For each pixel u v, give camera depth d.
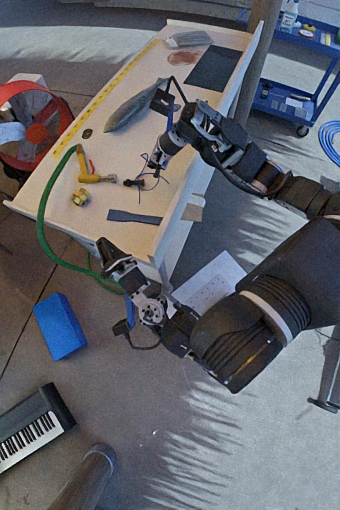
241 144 0.405
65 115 1.513
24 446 1.041
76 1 1.160
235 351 0.236
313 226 0.263
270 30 1.063
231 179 0.434
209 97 0.848
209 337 0.253
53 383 1.259
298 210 0.398
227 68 0.929
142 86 0.881
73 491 0.722
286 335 0.247
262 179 0.462
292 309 0.252
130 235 0.634
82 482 0.791
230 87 0.709
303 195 0.383
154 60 0.960
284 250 0.255
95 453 1.041
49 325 1.281
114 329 0.454
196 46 1.011
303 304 0.253
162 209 0.662
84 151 0.751
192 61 0.952
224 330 0.248
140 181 0.674
